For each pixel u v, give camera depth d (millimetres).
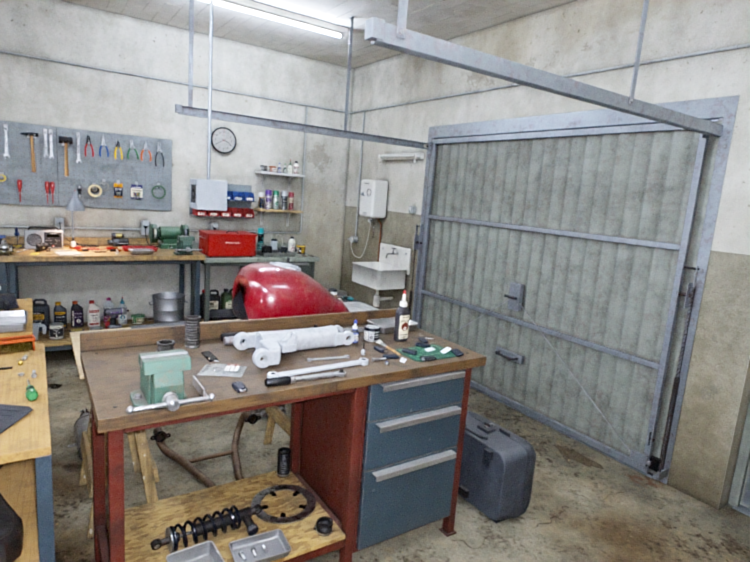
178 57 4678
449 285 4486
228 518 1978
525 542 2364
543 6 3490
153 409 1478
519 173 3791
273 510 2143
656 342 2991
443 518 2392
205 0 3639
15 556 1349
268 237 5480
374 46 4745
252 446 3042
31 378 1679
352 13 3910
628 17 3067
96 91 4375
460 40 4264
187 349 2020
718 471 2739
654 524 2576
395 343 2316
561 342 3537
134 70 4503
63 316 4361
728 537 2516
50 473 1294
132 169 4625
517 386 3880
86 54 4288
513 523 2498
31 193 4241
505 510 2444
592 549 2351
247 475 2736
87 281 4601
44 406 1488
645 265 3037
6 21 3964
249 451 2983
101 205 4540
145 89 4578
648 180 2994
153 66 4579
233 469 2749
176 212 4915
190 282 5110
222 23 4404
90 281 4614
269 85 5188
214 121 4956
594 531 2483
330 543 1991
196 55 4759
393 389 1957
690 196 2780
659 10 2915
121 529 1529
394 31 1472
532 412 3724
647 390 3051
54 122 4251
